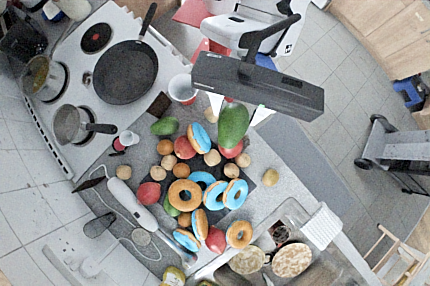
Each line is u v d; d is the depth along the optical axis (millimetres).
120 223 564
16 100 540
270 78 153
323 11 1549
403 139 1130
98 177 523
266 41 190
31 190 390
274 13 172
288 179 568
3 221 253
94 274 322
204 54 155
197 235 466
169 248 559
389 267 1298
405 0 773
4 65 554
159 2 1301
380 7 1007
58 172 547
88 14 603
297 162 1468
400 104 1495
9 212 282
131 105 587
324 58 1519
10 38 422
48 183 472
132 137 572
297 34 197
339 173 1465
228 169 524
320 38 1531
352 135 1481
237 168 535
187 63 756
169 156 533
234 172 522
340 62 1517
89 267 327
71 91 592
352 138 1480
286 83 153
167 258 557
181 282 497
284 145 1475
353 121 1488
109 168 573
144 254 558
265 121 1492
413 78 1286
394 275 1176
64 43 604
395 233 1420
